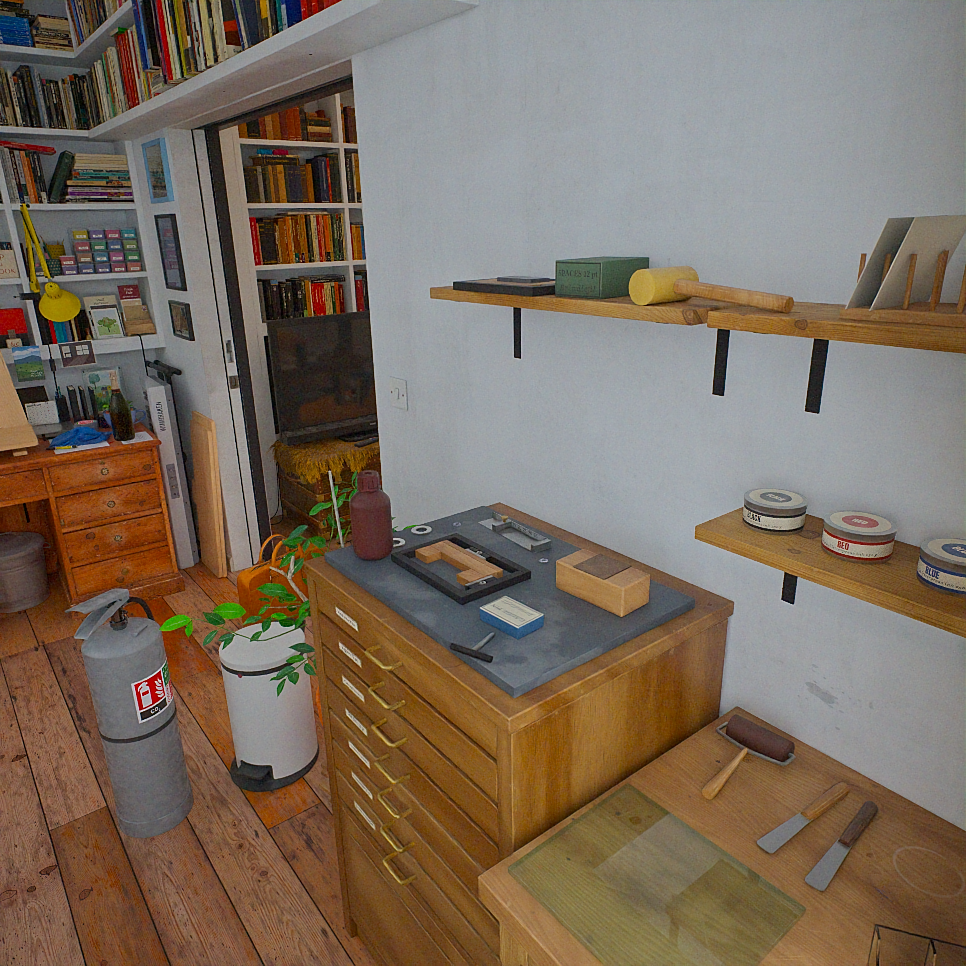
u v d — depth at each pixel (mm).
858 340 859
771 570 1230
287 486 4303
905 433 1013
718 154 1142
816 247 1054
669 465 1353
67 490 3191
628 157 1276
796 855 1032
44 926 1872
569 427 1544
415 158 1765
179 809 2170
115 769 2065
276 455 4258
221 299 3396
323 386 4127
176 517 3720
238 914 1886
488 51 1491
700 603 1297
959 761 1055
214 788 2309
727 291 1021
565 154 1388
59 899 1945
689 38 1139
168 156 3162
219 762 2420
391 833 1464
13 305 3598
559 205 1428
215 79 2151
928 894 970
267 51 1859
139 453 3315
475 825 1172
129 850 2090
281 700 2245
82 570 3311
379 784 1453
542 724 1055
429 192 1751
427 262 1820
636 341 1351
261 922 1862
